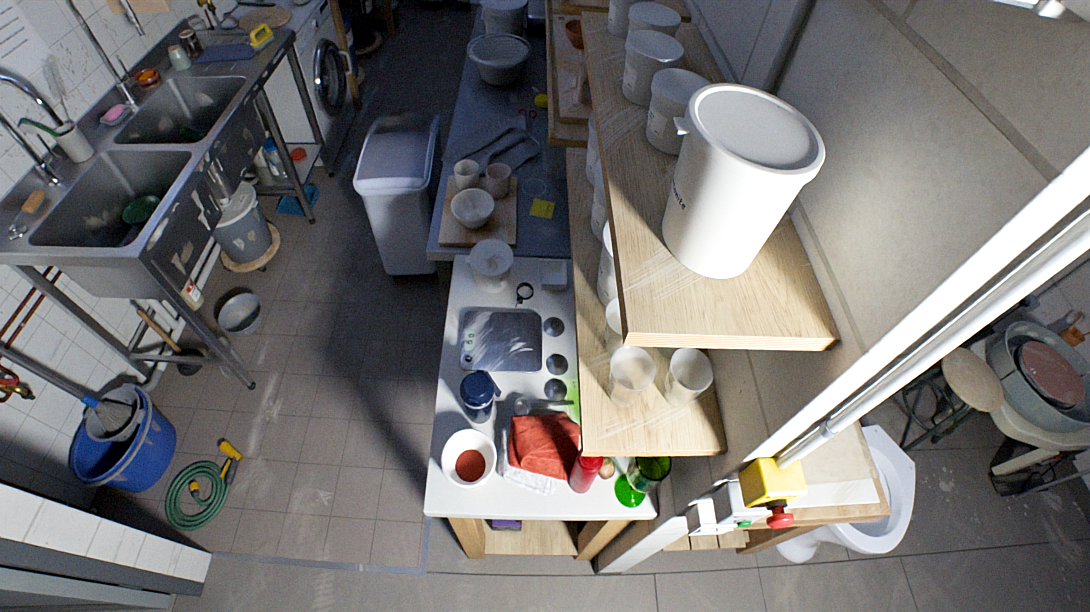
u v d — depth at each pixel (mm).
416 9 4363
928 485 1937
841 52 428
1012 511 1877
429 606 1591
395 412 2011
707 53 756
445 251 1388
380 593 1602
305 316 2258
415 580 1638
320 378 2074
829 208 454
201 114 2013
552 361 1167
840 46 430
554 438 998
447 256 1401
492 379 1050
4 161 1307
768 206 376
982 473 1979
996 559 1754
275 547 1654
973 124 288
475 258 1237
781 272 474
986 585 1693
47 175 1408
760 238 416
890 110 366
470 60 2060
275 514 1722
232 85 1915
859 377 430
